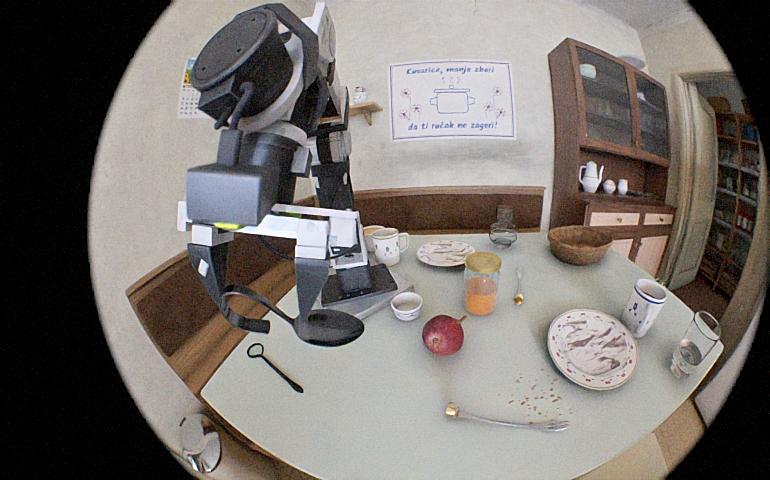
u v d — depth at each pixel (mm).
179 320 284
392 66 1055
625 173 1115
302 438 131
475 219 1305
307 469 89
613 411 121
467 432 164
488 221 1302
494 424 170
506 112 1111
